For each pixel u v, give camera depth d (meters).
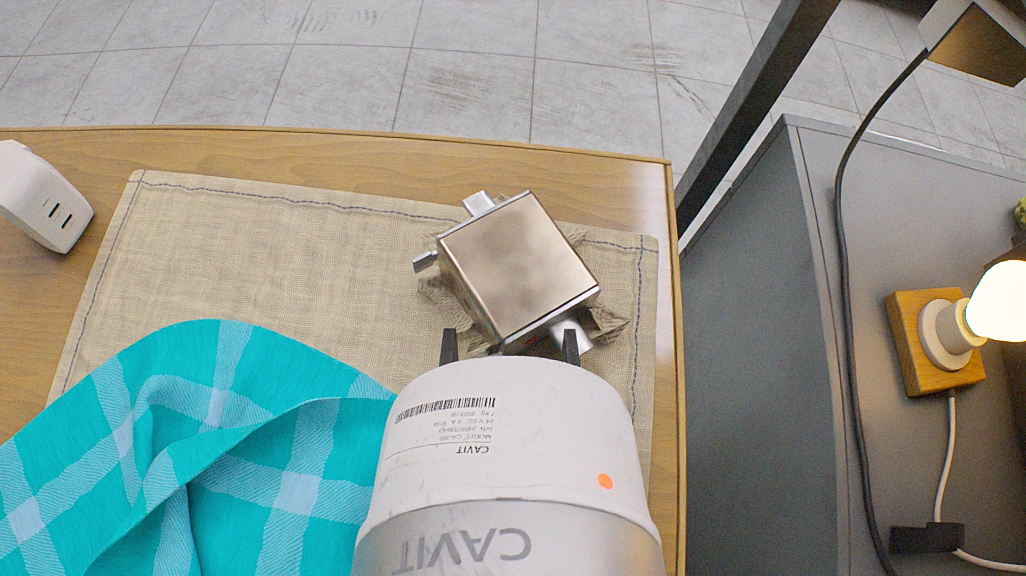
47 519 0.181
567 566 0.098
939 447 0.385
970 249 0.466
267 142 0.260
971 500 0.368
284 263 0.235
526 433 0.136
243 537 0.176
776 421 0.478
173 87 1.202
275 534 0.178
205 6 1.319
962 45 0.285
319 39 1.280
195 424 0.203
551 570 0.096
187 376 0.205
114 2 1.324
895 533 0.343
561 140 1.204
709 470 0.615
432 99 1.224
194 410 0.203
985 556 0.350
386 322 0.228
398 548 0.105
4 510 0.180
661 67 1.318
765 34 0.441
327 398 0.196
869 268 0.444
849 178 0.481
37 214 0.199
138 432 0.184
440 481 0.126
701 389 0.672
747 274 0.572
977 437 0.390
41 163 0.194
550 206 0.256
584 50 1.319
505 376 0.150
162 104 1.181
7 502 0.182
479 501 0.108
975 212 0.485
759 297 0.540
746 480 0.520
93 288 0.223
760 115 0.504
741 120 0.515
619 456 0.140
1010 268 0.316
